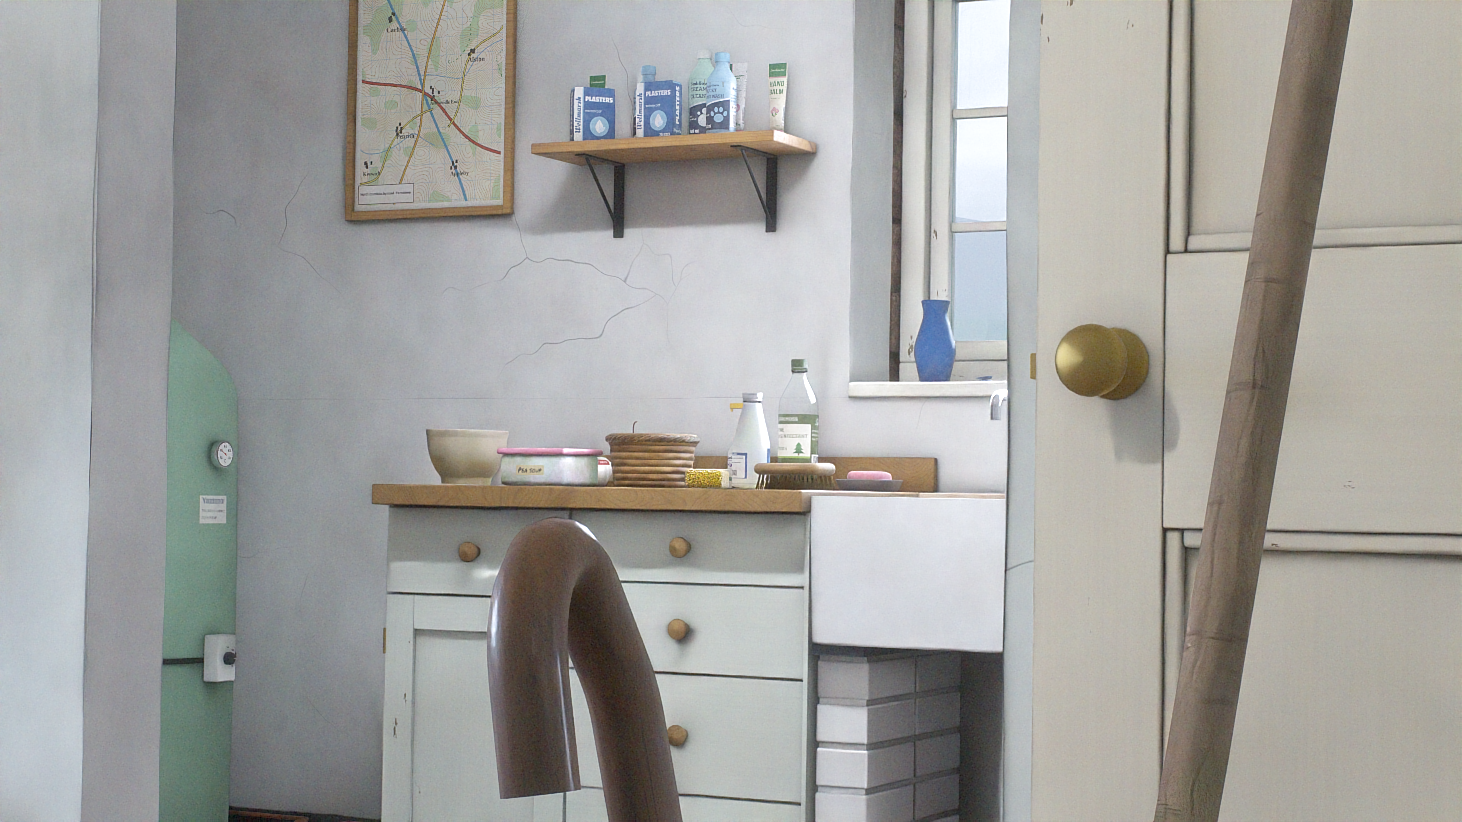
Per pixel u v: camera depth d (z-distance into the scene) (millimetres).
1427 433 1729
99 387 2475
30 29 2517
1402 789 1742
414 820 4807
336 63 5662
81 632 2463
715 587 4520
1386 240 1750
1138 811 1820
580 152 5143
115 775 2494
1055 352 1864
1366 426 1750
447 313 5499
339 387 5626
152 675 2547
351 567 5588
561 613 682
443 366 5500
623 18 5322
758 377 5145
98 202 2479
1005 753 2020
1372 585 1757
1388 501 1741
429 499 4748
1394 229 1749
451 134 5500
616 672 736
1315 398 1768
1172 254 1823
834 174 5085
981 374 5187
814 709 4435
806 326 5100
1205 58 1829
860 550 4338
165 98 2564
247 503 5729
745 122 5181
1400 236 1746
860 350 5102
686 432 5216
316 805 5609
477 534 4756
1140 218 1835
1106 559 1839
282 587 5676
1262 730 1791
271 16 5747
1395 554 1750
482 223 5464
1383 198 1763
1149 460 1825
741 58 5190
